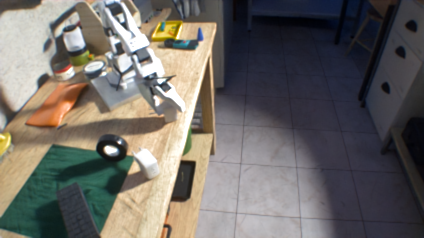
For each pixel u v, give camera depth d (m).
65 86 0.863
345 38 2.581
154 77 0.676
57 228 0.508
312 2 2.702
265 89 2.038
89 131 0.708
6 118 0.766
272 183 1.446
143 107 0.766
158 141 0.669
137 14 1.140
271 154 1.590
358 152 1.551
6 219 0.524
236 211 1.341
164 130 0.695
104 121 0.734
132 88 0.808
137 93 0.789
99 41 0.978
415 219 1.217
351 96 1.927
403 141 1.329
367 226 1.219
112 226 0.511
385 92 1.456
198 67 0.898
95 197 0.559
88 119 0.744
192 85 0.827
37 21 0.859
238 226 1.282
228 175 1.503
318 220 1.269
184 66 0.908
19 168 0.626
